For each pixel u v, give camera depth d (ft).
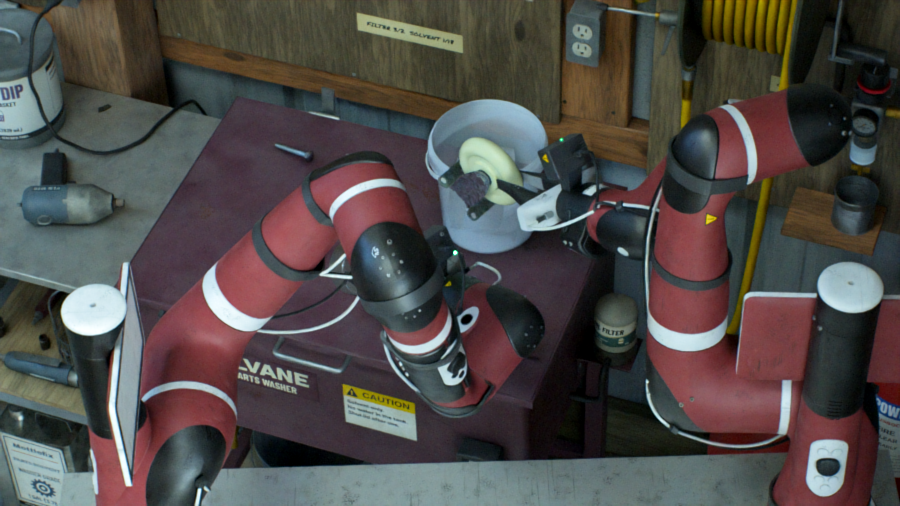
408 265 8.648
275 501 10.441
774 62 11.443
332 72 12.725
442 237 10.261
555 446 13.817
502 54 12.131
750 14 9.986
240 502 10.441
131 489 9.283
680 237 8.798
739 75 11.596
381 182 8.853
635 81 12.154
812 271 12.742
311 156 12.239
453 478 10.515
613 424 14.223
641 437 14.216
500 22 11.962
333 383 11.547
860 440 9.396
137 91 12.983
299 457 14.301
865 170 11.529
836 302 8.579
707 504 10.368
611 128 12.304
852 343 8.717
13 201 12.271
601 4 11.401
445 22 12.111
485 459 11.340
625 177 12.727
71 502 10.462
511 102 12.376
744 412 9.356
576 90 12.192
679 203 8.704
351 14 12.328
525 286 11.551
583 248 10.151
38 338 13.248
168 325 9.570
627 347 11.889
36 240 12.047
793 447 9.434
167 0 12.787
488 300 10.015
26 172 12.437
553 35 11.891
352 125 12.476
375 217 8.762
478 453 11.370
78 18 12.558
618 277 13.372
